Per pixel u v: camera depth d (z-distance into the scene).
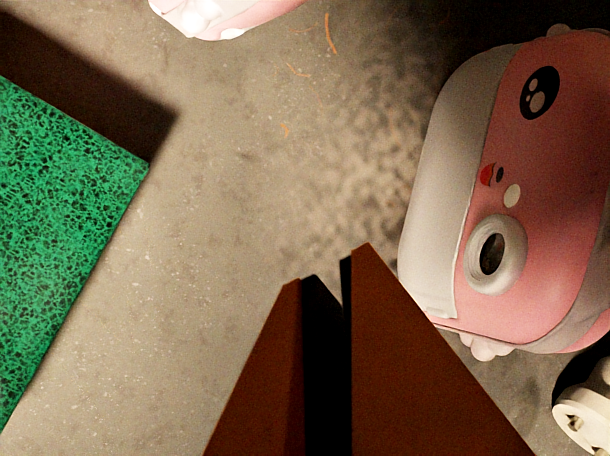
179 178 0.292
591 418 0.335
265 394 0.089
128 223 0.286
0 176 0.238
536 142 0.257
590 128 0.247
